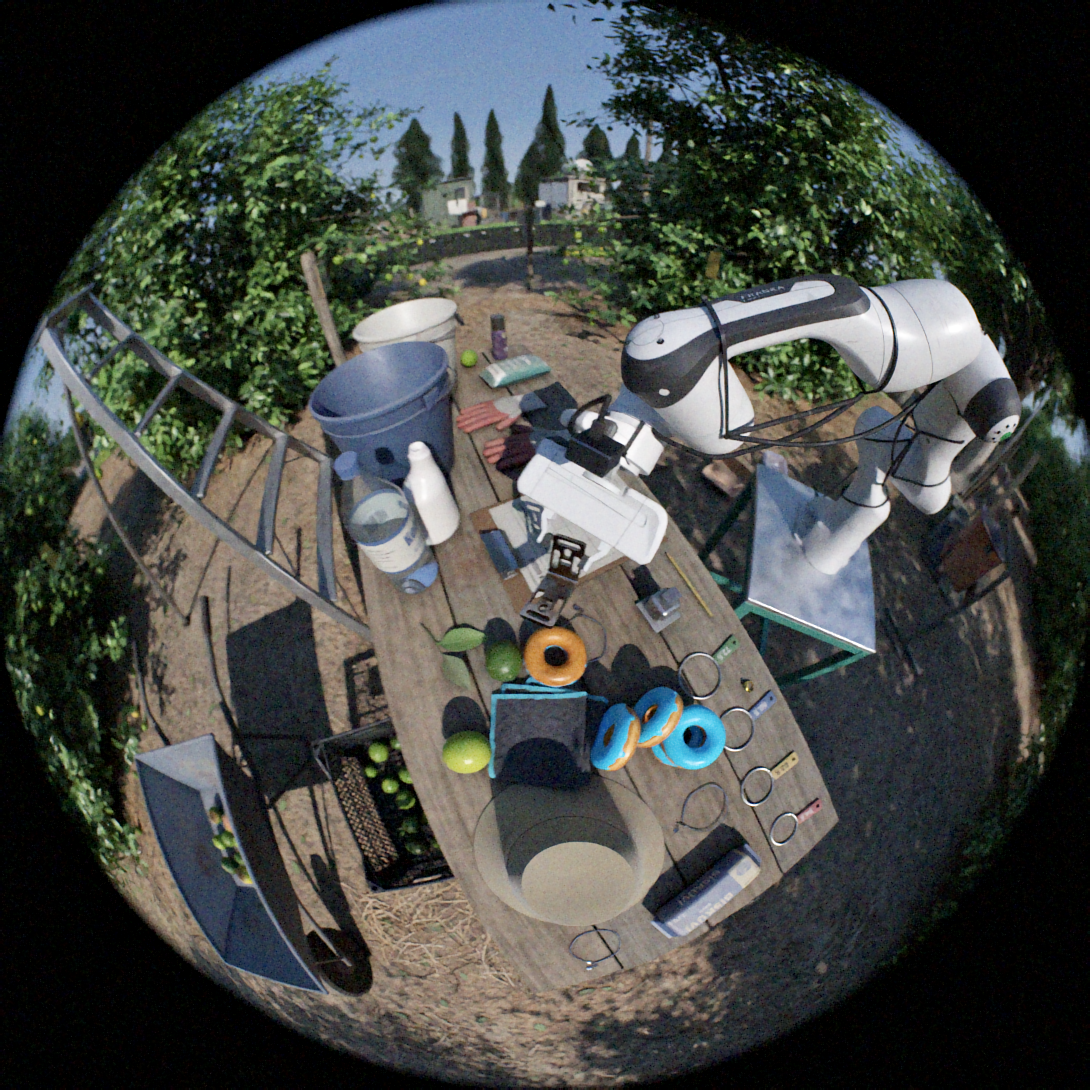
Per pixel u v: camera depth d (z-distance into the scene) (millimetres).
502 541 617
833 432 2148
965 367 119
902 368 157
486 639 533
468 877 322
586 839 280
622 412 377
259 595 1342
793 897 575
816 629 570
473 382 938
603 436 312
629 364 273
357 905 624
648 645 529
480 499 690
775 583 623
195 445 1462
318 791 897
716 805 377
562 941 255
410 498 525
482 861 335
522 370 892
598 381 2268
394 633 534
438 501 548
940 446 256
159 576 1349
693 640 531
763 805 364
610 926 270
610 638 537
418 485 522
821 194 849
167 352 785
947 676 979
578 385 2231
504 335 946
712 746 374
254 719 1011
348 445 520
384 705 1127
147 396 785
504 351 993
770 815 351
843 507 539
